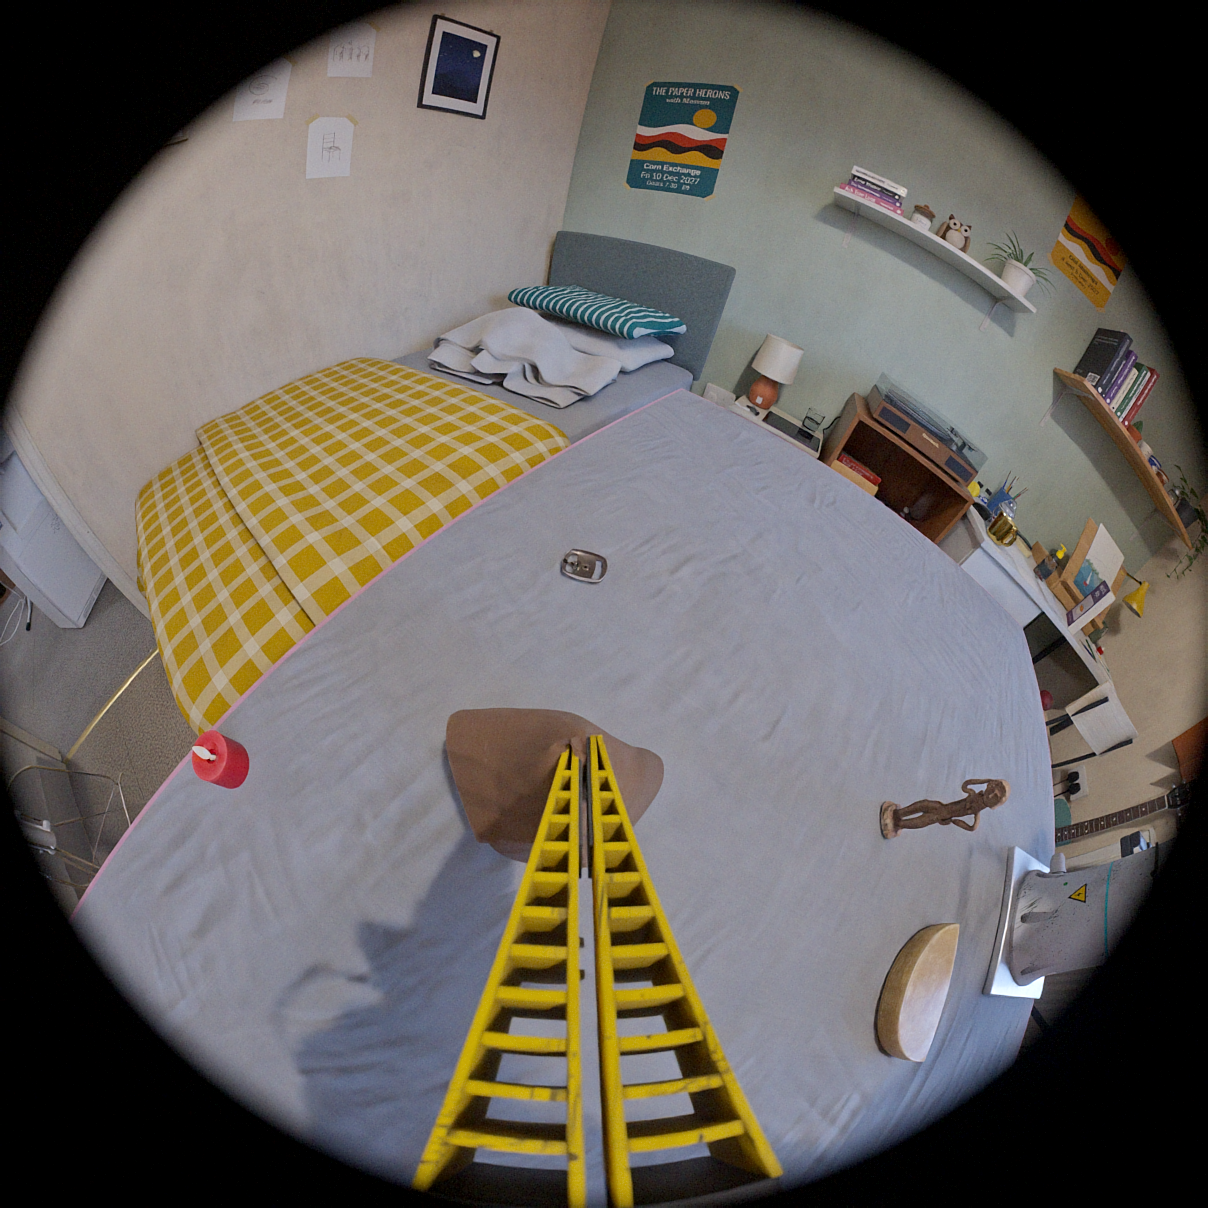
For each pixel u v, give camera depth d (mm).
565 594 329
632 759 165
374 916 149
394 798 201
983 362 749
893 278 785
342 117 298
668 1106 86
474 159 719
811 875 206
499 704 258
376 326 986
